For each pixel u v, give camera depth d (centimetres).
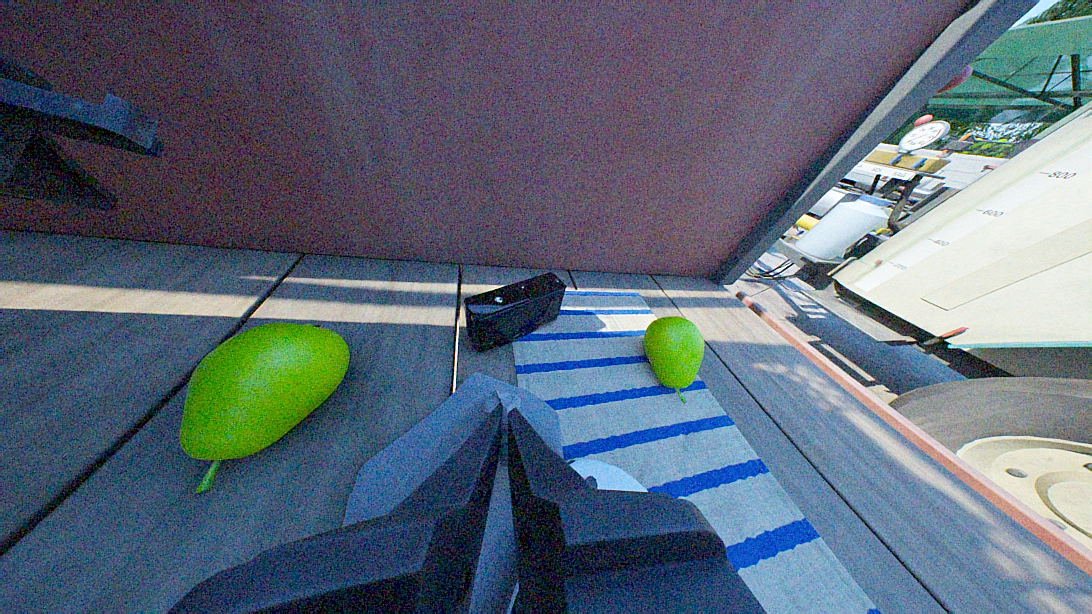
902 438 36.9
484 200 35.3
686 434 28.7
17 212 28.0
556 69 27.4
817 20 30.6
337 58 23.8
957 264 111.3
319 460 20.0
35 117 12.4
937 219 116.5
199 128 25.4
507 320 28.4
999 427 93.3
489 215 37.0
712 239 51.9
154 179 27.5
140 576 15.6
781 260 308.2
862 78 36.5
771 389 37.7
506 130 30.1
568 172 35.2
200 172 27.6
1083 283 94.8
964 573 26.3
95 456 18.5
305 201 30.9
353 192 31.2
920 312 118.0
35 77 13.6
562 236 42.6
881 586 23.5
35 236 29.0
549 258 45.4
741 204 47.0
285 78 24.1
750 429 31.6
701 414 31.3
